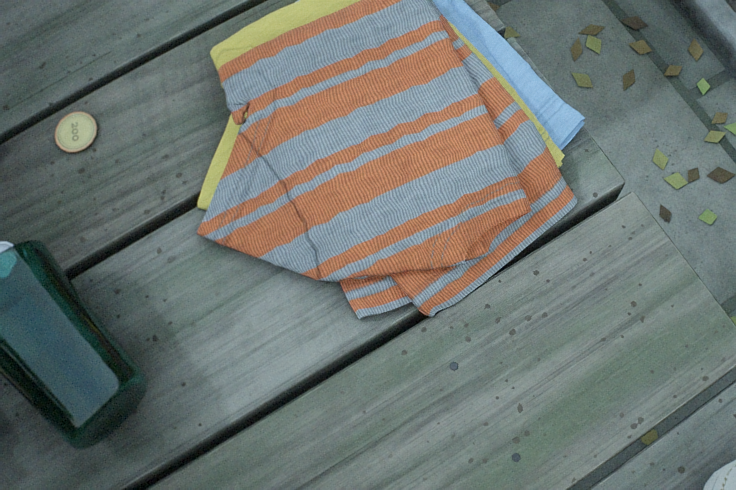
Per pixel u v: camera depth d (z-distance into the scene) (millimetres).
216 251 548
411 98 564
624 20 1557
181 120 576
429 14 577
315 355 534
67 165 552
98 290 526
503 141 573
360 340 541
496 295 564
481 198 556
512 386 544
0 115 558
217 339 528
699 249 1416
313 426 517
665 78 1526
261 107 554
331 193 540
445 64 571
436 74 570
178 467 516
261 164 550
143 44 594
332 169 543
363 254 539
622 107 1492
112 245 541
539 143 579
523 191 564
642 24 1559
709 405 557
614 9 1566
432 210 546
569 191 585
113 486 484
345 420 521
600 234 590
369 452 516
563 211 582
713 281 1399
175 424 504
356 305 541
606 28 1547
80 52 584
